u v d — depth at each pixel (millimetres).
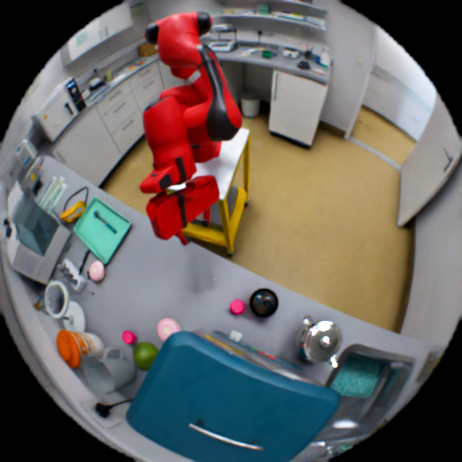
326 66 1217
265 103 2289
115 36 1200
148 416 209
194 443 184
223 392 237
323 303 1365
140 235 663
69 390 214
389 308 1263
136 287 588
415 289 1132
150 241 652
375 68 1631
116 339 513
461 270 507
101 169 1776
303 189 1784
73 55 756
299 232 1615
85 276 605
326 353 378
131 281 596
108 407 253
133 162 2062
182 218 433
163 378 246
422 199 1145
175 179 385
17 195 646
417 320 910
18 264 390
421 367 331
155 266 615
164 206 394
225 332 526
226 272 599
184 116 398
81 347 377
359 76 1290
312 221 1649
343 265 1473
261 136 2098
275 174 1866
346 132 2006
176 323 521
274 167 1902
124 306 561
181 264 615
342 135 2081
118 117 1653
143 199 1832
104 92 1312
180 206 432
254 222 1671
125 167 2042
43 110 757
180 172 387
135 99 1724
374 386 484
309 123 1662
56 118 951
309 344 395
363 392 495
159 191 364
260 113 2295
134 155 2111
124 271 611
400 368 442
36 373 143
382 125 2287
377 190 1758
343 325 503
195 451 172
